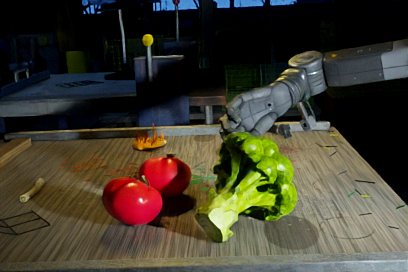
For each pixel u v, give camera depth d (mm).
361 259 645
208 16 4010
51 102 1650
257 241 756
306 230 786
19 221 869
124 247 756
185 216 859
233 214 744
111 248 755
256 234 780
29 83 2073
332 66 973
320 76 995
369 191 933
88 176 1090
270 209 805
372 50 954
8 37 9548
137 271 652
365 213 838
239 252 725
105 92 1812
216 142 1316
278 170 769
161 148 1282
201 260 661
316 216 835
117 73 2118
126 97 1640
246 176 766
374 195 913
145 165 913
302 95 975
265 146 782
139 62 1584
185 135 1402
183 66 1584
